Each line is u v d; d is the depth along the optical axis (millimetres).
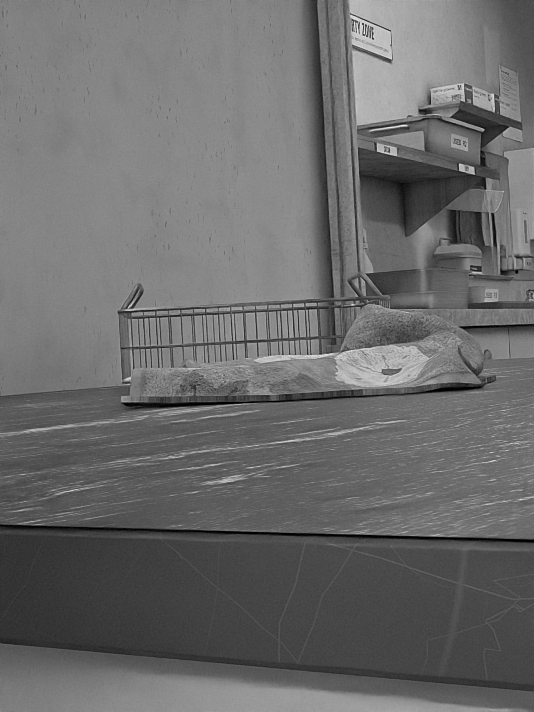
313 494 295
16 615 270
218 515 266
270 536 239
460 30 4686
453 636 220
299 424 569
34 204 1495
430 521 240
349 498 283
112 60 1633
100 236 1578
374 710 239
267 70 1960
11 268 1448
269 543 238
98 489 333
